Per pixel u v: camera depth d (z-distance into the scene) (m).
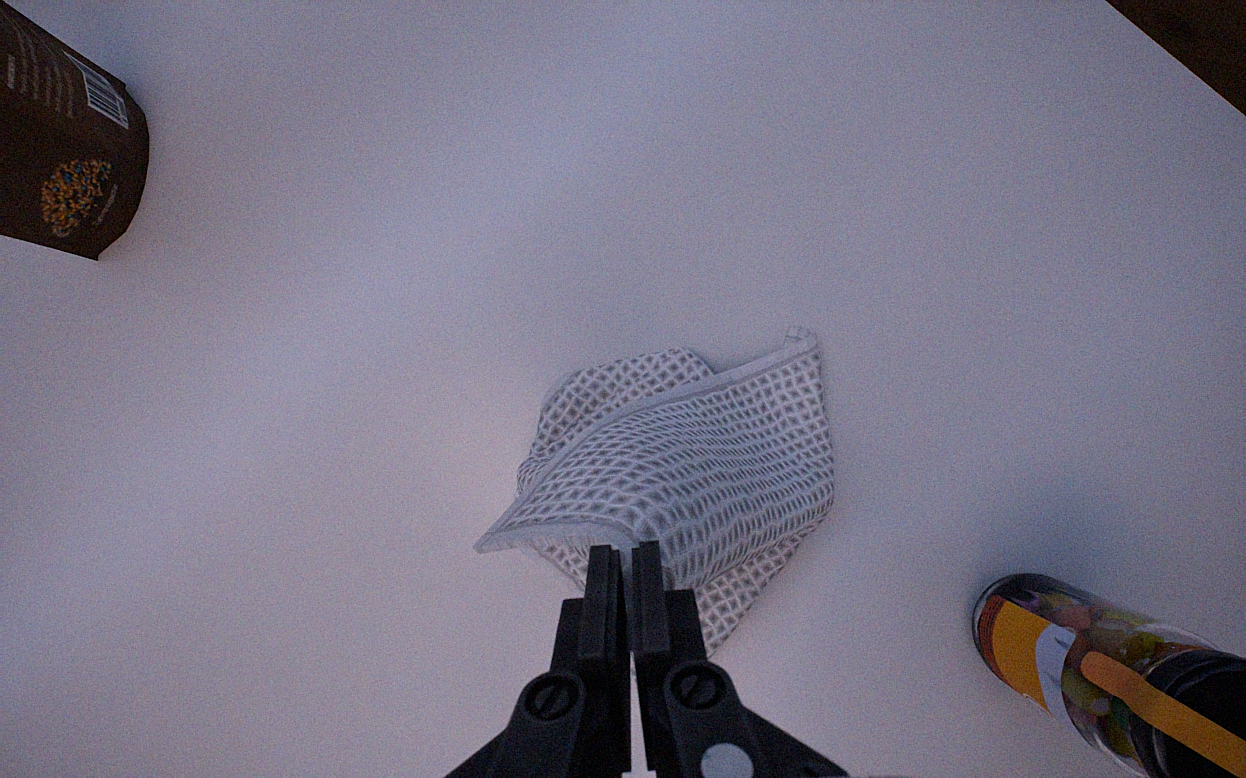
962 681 0.336
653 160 0.383
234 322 0.397
